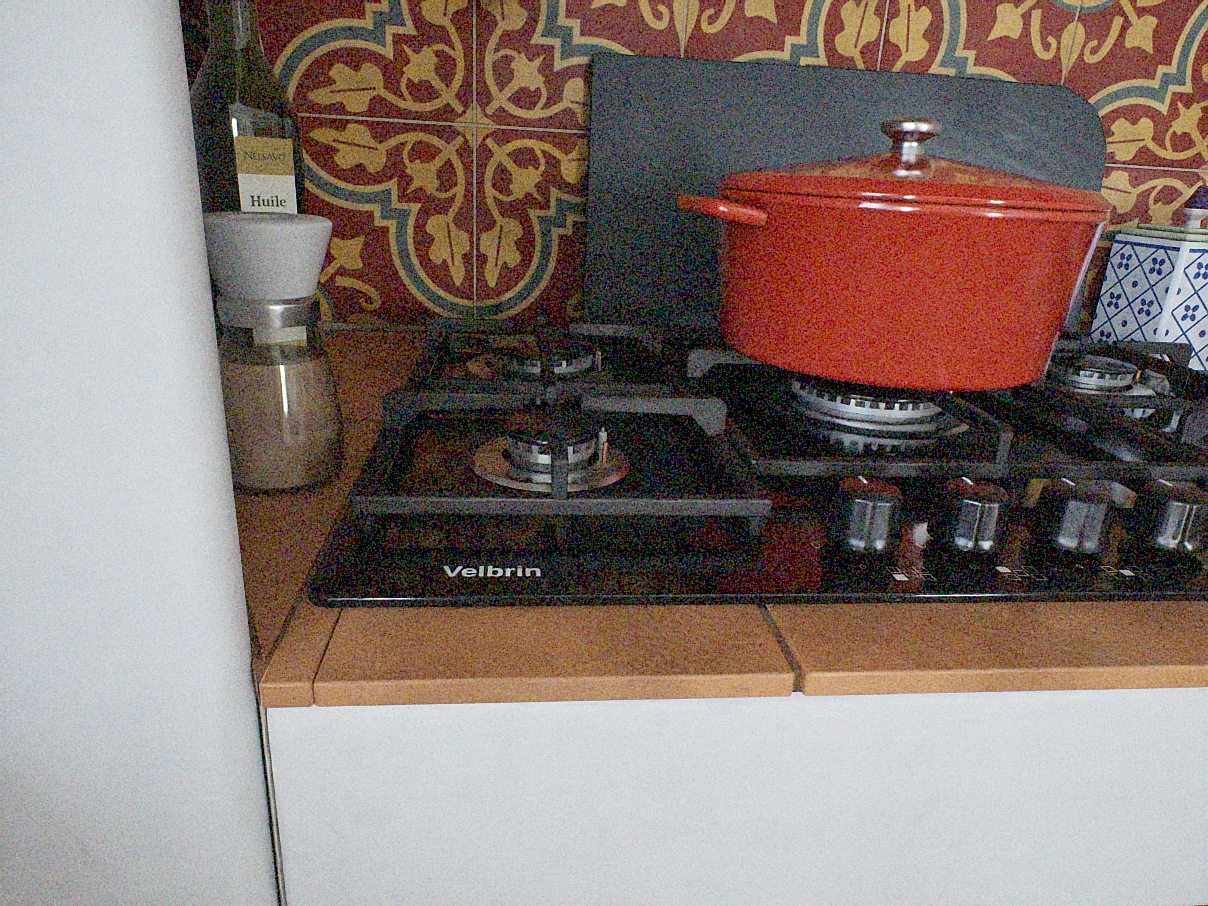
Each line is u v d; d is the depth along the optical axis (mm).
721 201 514
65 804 285
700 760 309
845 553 380
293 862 305
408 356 733
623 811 313
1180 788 341
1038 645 324
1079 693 319
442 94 765
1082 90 827
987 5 789
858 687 301
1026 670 307
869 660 307
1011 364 511
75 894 299
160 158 221
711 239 808
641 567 356
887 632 327
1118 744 329
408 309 829
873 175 482
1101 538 384
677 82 772
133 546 255
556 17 753
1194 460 489
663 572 352
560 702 295
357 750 290
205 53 732
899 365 502
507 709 292
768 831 325
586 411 577
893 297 486
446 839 309
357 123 765
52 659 266
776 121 790
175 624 266
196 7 719
